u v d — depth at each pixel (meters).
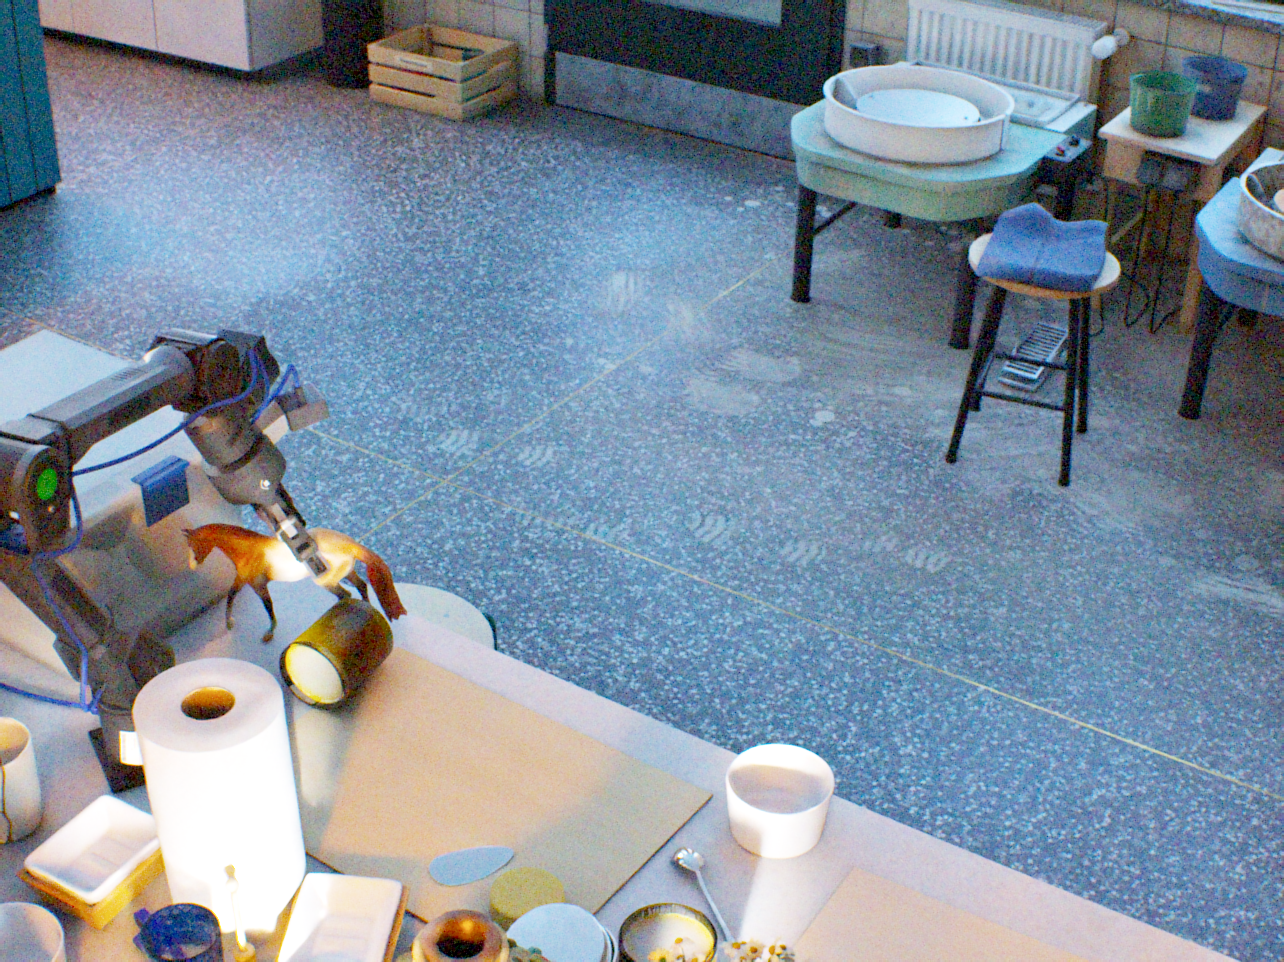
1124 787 2.783
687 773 1.646
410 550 3.353
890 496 3.561
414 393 3.904
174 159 5.188
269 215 4.800
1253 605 3.240
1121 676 3.043
